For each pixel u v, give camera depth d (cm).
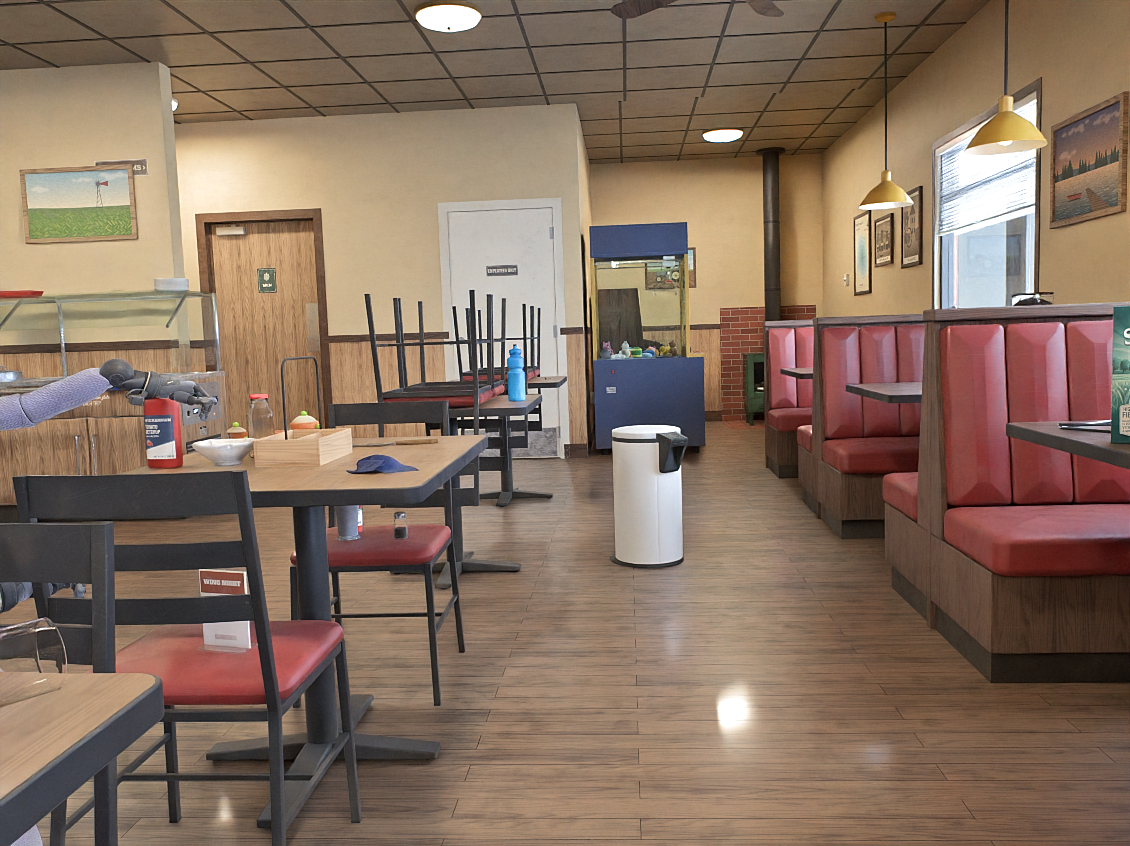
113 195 606.7
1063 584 256.5
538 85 686.9
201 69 618.4
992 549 255.8
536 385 543.3
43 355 621.5
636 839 189.7
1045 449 289.0
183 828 200.2
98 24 526.0
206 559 152.3
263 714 159.6
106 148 605.3
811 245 1009.6
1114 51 404.1
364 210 763.0
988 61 542.3
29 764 64.0
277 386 792.6
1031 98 486.9
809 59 642.2
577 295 758.2
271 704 158.9
